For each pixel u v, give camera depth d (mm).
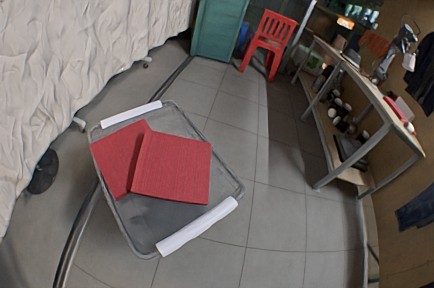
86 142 852
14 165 270
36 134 389
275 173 1063
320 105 1428
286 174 1079
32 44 238
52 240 440
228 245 715
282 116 1498
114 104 1103
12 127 258
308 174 1125
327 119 1295
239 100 1479
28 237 362
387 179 812
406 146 718
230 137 1170
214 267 629
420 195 423
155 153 446
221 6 1401
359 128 1356
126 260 546
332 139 1120
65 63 454
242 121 1307
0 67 149
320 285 595
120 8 594
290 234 805
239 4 1357
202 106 1307
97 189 707
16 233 321
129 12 683
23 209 432
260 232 789
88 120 953
